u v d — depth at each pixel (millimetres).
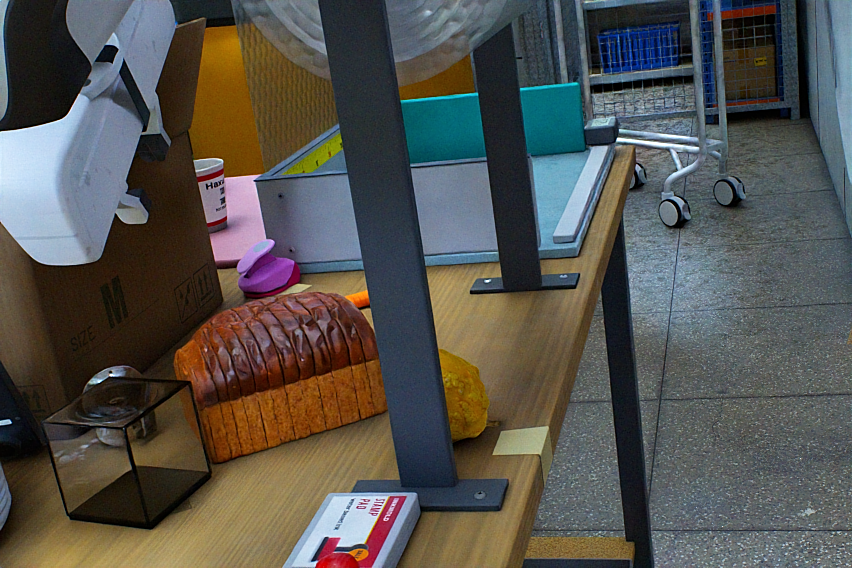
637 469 1808
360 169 703
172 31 728
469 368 827
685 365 2965
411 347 739
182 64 1115
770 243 3796
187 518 791
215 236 1478
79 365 973
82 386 975
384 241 716
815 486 2314
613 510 2337
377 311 735
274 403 870
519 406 887
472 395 811
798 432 2539
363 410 900
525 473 783
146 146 730
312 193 1264
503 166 1097
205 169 1461
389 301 731
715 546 2162
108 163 648
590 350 3150
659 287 3547
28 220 605
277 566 715
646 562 1865
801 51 6978
